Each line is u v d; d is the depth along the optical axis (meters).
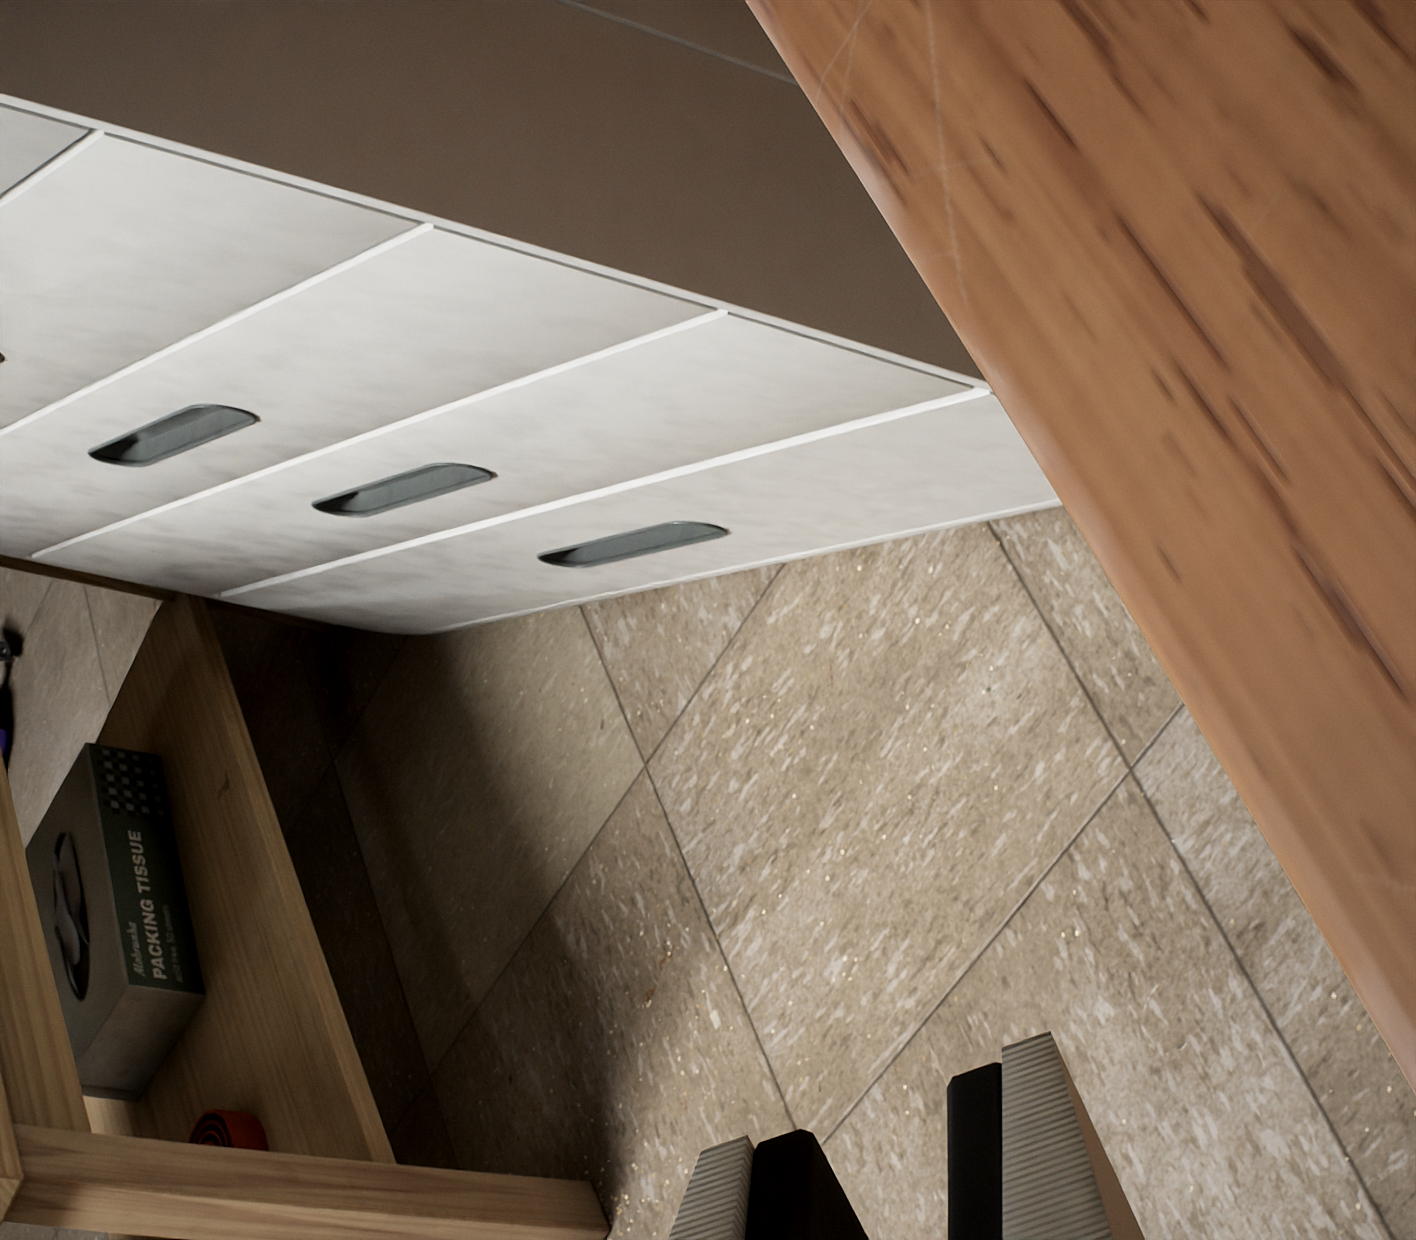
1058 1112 0.075
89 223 1.038
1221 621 0.116
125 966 1.770
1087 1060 1.270
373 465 1.395
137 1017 1.788
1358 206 0.113
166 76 0.941
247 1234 1.467
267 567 1.691
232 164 0.959
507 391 1.230
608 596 1.682
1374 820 0.106
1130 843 1.275
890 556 1.477
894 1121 1.381
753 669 1.566
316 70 0.976
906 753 1.433
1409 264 0.110
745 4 1.088
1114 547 0.123
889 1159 1.379
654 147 1.059
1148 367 0.123
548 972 1.692
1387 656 0.107
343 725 1.999
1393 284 0.111
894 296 1.120
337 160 0.978
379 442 1.346
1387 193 0.112
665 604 1.659
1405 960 0.103
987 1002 1.339
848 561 1.509
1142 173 0.126
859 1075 1.413
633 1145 1.577
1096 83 0.130
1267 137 0.119
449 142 1.006
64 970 1.857
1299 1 0.118
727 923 1.540
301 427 1.330
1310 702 0.111
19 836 1.619
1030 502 1.340
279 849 1.756
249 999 1.734
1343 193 0.114
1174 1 0.126
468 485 1.414
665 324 1.105
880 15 0.147
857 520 1.415
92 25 0.926
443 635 1.893
